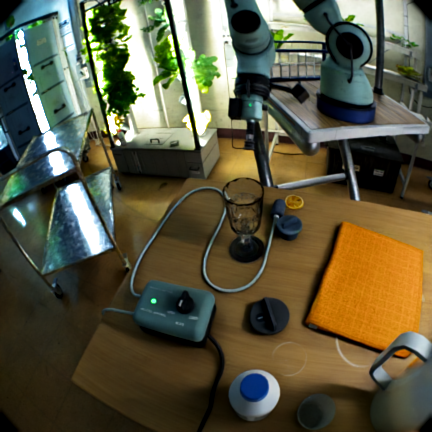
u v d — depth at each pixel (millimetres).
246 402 240
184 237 597
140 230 1816
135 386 364
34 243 1865
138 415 325
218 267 527
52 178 1003
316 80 824
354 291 425
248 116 439
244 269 516
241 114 448
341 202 614
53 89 1936
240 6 330
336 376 335
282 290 470
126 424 896
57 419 863
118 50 1605
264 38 353
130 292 505
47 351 1170
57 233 1539
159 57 1570
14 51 1371
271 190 676
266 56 401
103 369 386
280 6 1565
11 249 1850
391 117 578
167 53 1541
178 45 1429
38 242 1867
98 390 355
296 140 602
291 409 312
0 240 1971
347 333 372
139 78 2440
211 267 529
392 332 347
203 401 341
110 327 449
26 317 1340
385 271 440
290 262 512
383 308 385
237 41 362
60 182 2521
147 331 414
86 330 1282
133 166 2279
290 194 657
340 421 277
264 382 233
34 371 1061
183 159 2048
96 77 1761
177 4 1369
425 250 464
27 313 1364
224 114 2459
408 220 536
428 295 387
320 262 501
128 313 439
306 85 778
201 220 629
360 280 437
